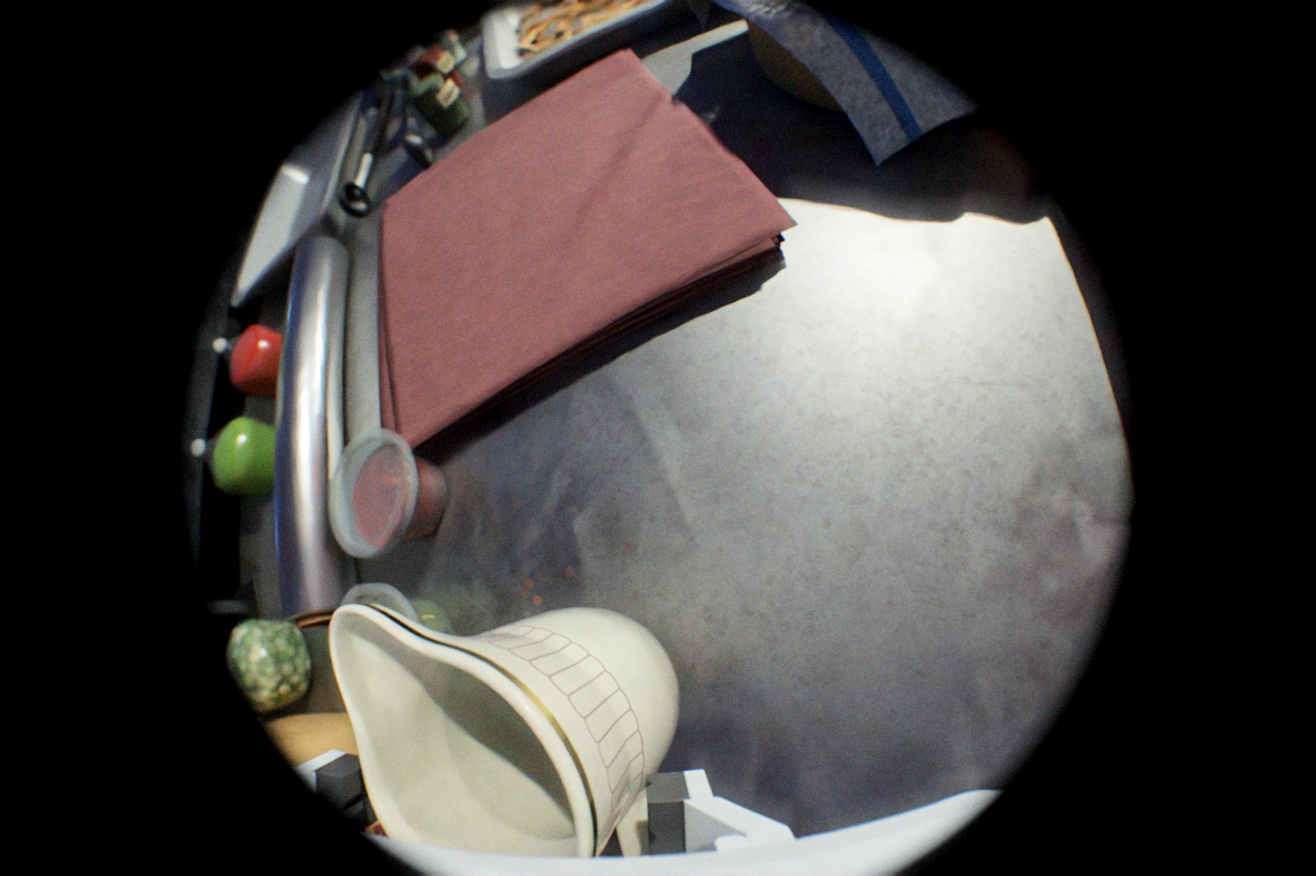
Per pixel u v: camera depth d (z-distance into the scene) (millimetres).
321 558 179
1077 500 115
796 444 152
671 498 162
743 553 150
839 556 140
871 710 124
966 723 113
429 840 74
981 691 114
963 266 144
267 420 280
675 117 189
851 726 125
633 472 169
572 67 250
